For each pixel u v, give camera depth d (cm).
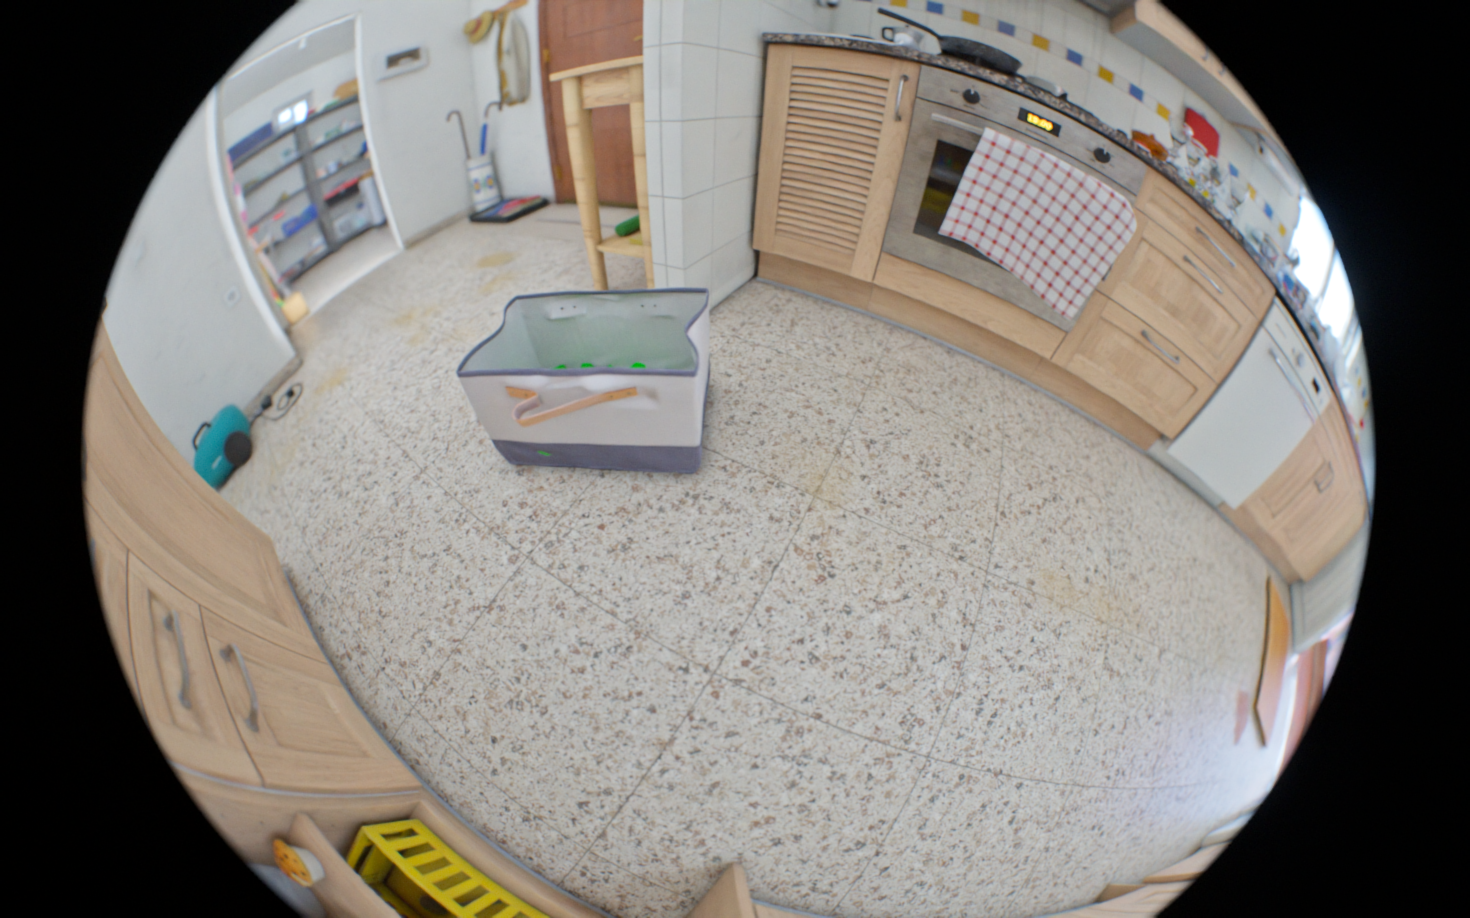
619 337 87.0
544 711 51.2
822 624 63.2
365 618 55.1
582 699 53.4
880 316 121.3
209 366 57.5
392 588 60.4
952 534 74.2
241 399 80.3
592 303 79.6
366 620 54.9
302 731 19.6
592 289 128.1
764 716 53.4
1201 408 62.8
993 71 44.4
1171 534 71.7
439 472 78.7
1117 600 61.6
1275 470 41.9
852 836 39.2
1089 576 66.4
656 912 29.0
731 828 41.0
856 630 62.5
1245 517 64.1
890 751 48.7
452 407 91.6
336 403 92.9
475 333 112.7
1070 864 22.4
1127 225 46.8
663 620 62.9
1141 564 66.7
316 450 80.4
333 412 90.3
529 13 89.6
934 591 66.7
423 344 110.4
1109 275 63.8
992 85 45.2
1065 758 41.4
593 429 70.4
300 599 53.2
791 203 100.8
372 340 114.8
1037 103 42.3
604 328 84.7
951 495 80.2
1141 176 37.6
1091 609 61.3
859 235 98.3
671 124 63.8
